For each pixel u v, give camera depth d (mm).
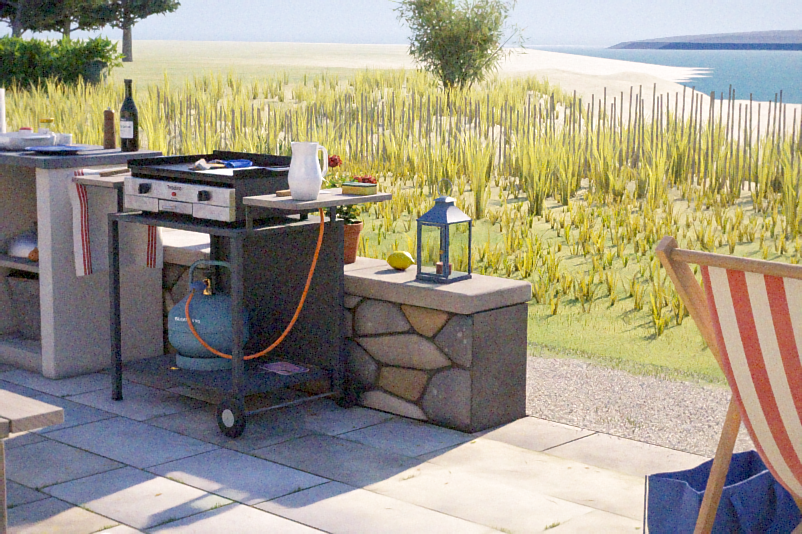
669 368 6030
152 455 4712
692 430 5065
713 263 2672
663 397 5534
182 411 5286
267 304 5541
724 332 2776
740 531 3408
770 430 2854
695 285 2813
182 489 4357
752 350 2746
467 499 4278
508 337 5107
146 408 5313
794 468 2903
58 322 5725
